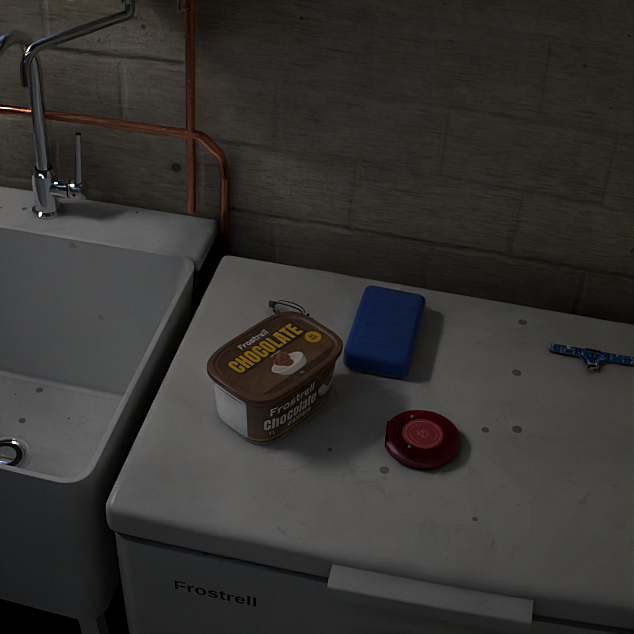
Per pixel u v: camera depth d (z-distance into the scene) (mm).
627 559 1232
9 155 1732
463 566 1215
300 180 1651
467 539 1248
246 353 1348
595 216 1583
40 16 1557
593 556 1234
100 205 1733
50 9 1547
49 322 1764
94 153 1696
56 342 1786
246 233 1734
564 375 1489
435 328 1553
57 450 1718
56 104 1651
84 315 1739
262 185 1671
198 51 1546
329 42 1497
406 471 1329
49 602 1476
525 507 1292
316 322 1402
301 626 1332
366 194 1643
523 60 1453
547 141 1523
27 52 1334
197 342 1497
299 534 1240
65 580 1421
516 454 1363
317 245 1721
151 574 1328
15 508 1326
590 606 1192
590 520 1279
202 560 1286
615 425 1414
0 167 1751
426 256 1691
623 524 1276
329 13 1469
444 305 1597
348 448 1355
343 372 1467
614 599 1187
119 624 2087
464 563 1219
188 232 1687
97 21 1390
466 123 1533
